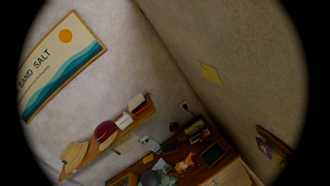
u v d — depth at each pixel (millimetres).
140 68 952
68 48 767
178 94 1115
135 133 1138
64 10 697
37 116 862
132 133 1130
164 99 1096
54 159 1022
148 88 1023
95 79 895
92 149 864
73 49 778
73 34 748
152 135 1197
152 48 924
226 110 700
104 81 917
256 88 330
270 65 237
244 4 198
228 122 831
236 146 1123
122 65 911
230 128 888
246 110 473
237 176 946
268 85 279
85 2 716
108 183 1225
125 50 882
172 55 950
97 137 795
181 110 1183
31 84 766
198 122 1077
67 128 961
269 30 190
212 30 335
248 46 259
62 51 762
